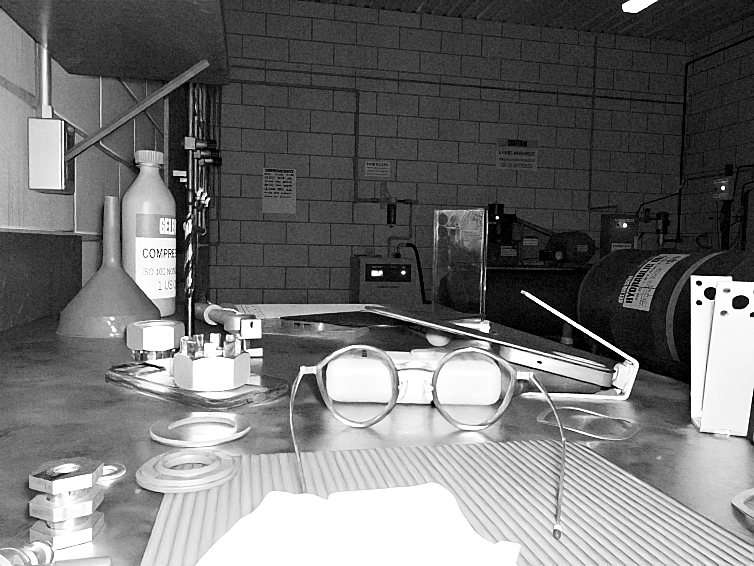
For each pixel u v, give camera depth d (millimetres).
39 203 944
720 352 348
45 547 196
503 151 5754
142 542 219
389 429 361
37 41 861
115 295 705
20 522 232
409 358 423
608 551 209
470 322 733
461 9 5398
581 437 353
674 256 2549
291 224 5373
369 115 5467
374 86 5460
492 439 346
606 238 5371
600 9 5331
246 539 176
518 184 5809
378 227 5543
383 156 5514
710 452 332
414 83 5538
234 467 273
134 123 1725
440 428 365
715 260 2299
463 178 5689
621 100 5992
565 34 5825
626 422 387
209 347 402
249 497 248
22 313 768
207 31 805
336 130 5411
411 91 5537
